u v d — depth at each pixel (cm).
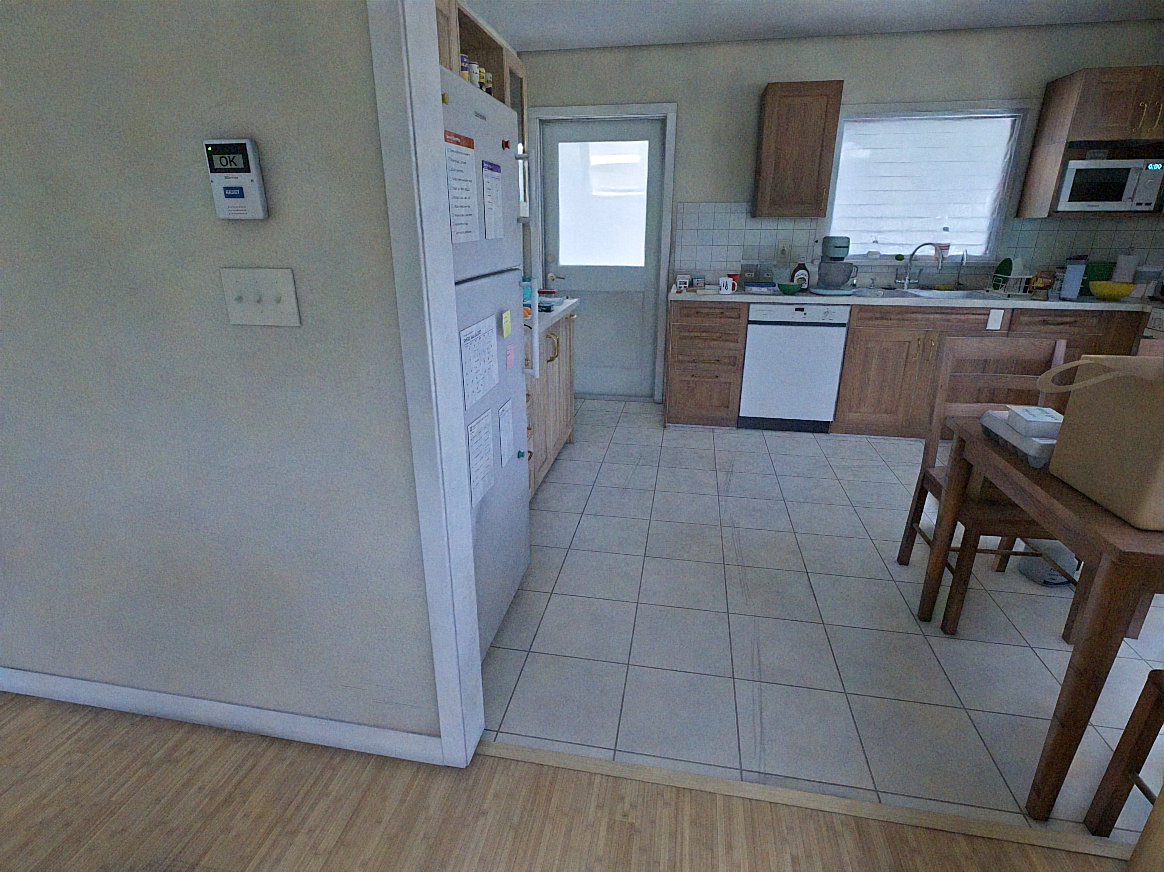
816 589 227.8
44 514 152.2
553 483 319.9
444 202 117.2
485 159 159.2
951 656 192.7
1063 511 130.5
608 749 158.6
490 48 276.2
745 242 411.9
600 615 212.6
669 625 207.4
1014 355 214.1
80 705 173.0
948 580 233.5
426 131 107.7
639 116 404.1
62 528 152.7
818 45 367.6
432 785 148.5
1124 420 125.9
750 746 159.6
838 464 345.2
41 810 142.1
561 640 199.9
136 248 121.9
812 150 358.6
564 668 187.4
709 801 144.4
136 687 168.2
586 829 137.8
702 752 157.8
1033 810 139.8
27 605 165.2
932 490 220.1
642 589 227.7
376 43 99.2
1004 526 189.4
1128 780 129.7
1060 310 338.9
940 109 365.7
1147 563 112.6
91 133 115.4
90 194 119.8
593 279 450.0
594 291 453.4
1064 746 131.9
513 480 205.3
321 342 121.2
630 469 338.0
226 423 132.3
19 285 130.3
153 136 113.3
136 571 152.9
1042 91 354.7
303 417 128.0
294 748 158.9
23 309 132.2
